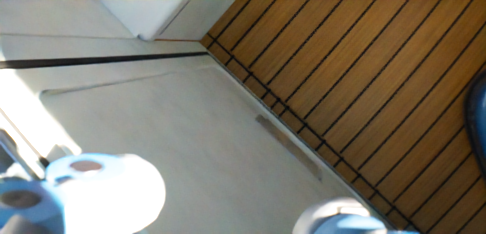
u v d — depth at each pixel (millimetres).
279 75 1118
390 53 1050
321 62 1093
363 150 1048
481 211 953
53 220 97
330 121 1076
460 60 1002
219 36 1171
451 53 1009
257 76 1132
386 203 1025
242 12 1160
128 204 124
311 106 1091
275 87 1118
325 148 1078
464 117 945
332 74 1084
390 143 1032
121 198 121
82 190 114
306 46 1106
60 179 118
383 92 1047
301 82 1102
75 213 107
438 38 1020
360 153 1050
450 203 977
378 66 1055
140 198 125
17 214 97
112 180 119
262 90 1131
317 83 1092
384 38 1056
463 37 1004
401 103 1033
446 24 1017
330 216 127
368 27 1069
